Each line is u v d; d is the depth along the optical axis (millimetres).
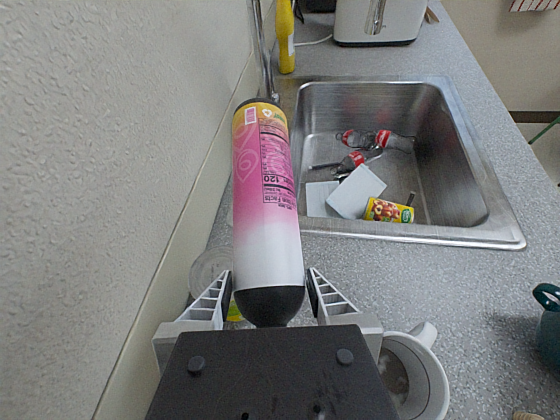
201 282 290
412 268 379
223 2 446
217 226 452
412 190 669
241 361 87
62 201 188
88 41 200
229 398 75
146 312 285
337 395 76
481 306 342
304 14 994
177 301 351
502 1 1299
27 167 164
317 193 684
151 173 286
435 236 403
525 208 422
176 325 116
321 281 162
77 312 207
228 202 482
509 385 292
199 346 93
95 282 222
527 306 337
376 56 756
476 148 505
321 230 425
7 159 153
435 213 591
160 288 309
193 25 353
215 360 87
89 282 216
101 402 232
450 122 569
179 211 350
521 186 447
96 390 231
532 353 307
